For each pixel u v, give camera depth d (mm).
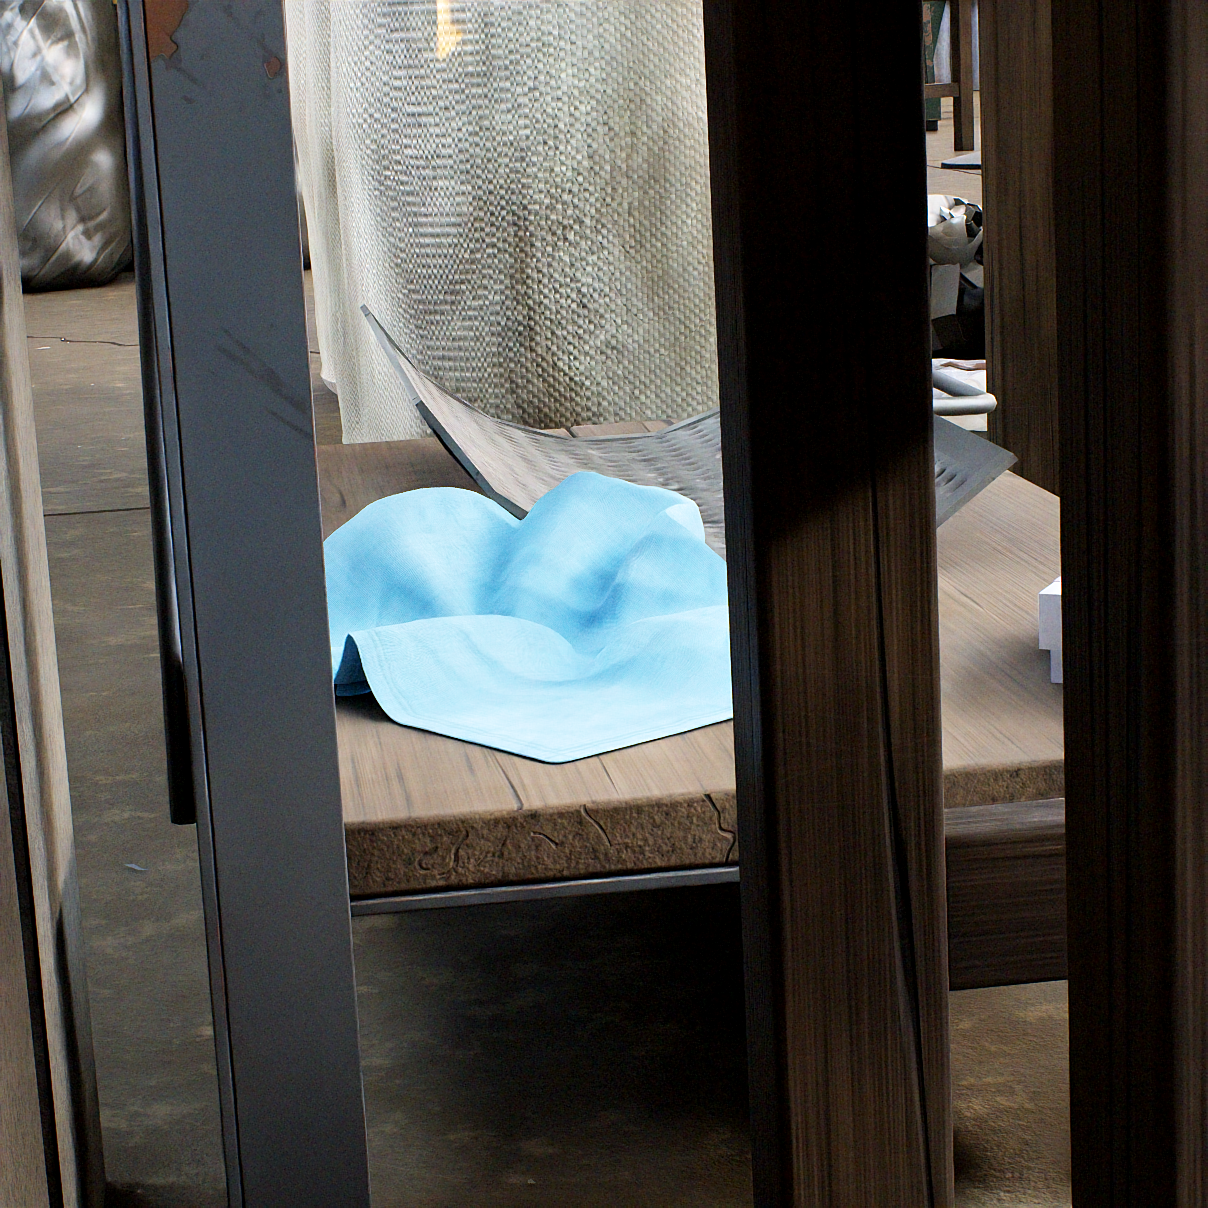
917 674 562
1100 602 329
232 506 695
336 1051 727
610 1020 965
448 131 1568
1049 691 820
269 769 709
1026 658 863
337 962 722
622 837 732
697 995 985
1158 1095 323
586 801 731
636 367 1574
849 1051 576
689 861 736
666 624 860
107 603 1748
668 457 1290
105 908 1122
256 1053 724
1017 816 590
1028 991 971
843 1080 577
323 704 708
